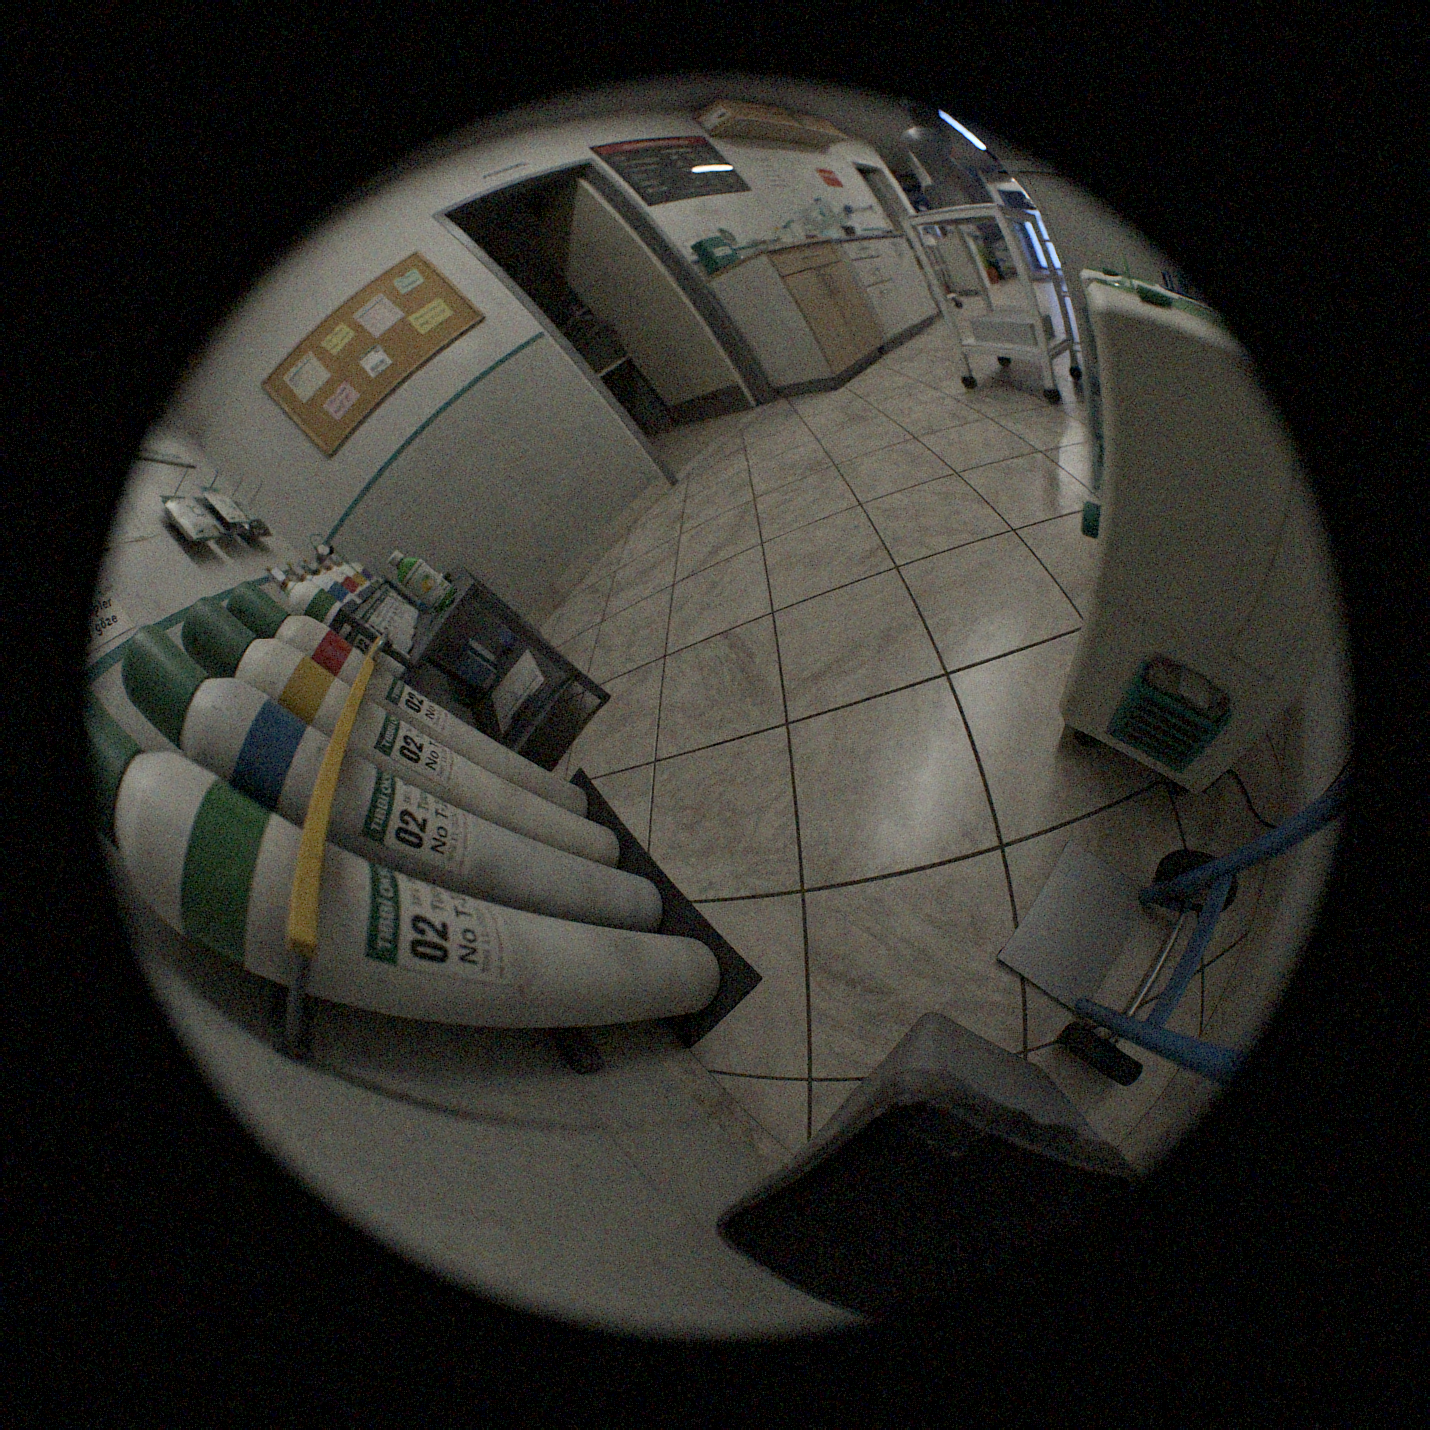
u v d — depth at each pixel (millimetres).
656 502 1793
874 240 1145
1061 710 421
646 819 822
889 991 435
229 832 107
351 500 926
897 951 463
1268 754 175
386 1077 151
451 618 750
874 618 785
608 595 1477
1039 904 373
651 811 828
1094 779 413
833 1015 452
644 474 1694
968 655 633
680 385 2153
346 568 843
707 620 1064
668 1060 456
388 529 1086
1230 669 138
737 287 1256
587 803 912
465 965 241
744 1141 332
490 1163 137
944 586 730
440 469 1124
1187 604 158
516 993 272
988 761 530
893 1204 141
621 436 1537
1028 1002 318
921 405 1164
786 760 728
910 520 874
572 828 701
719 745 826
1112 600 235
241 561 444
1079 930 319
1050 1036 268
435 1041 237
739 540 1203
